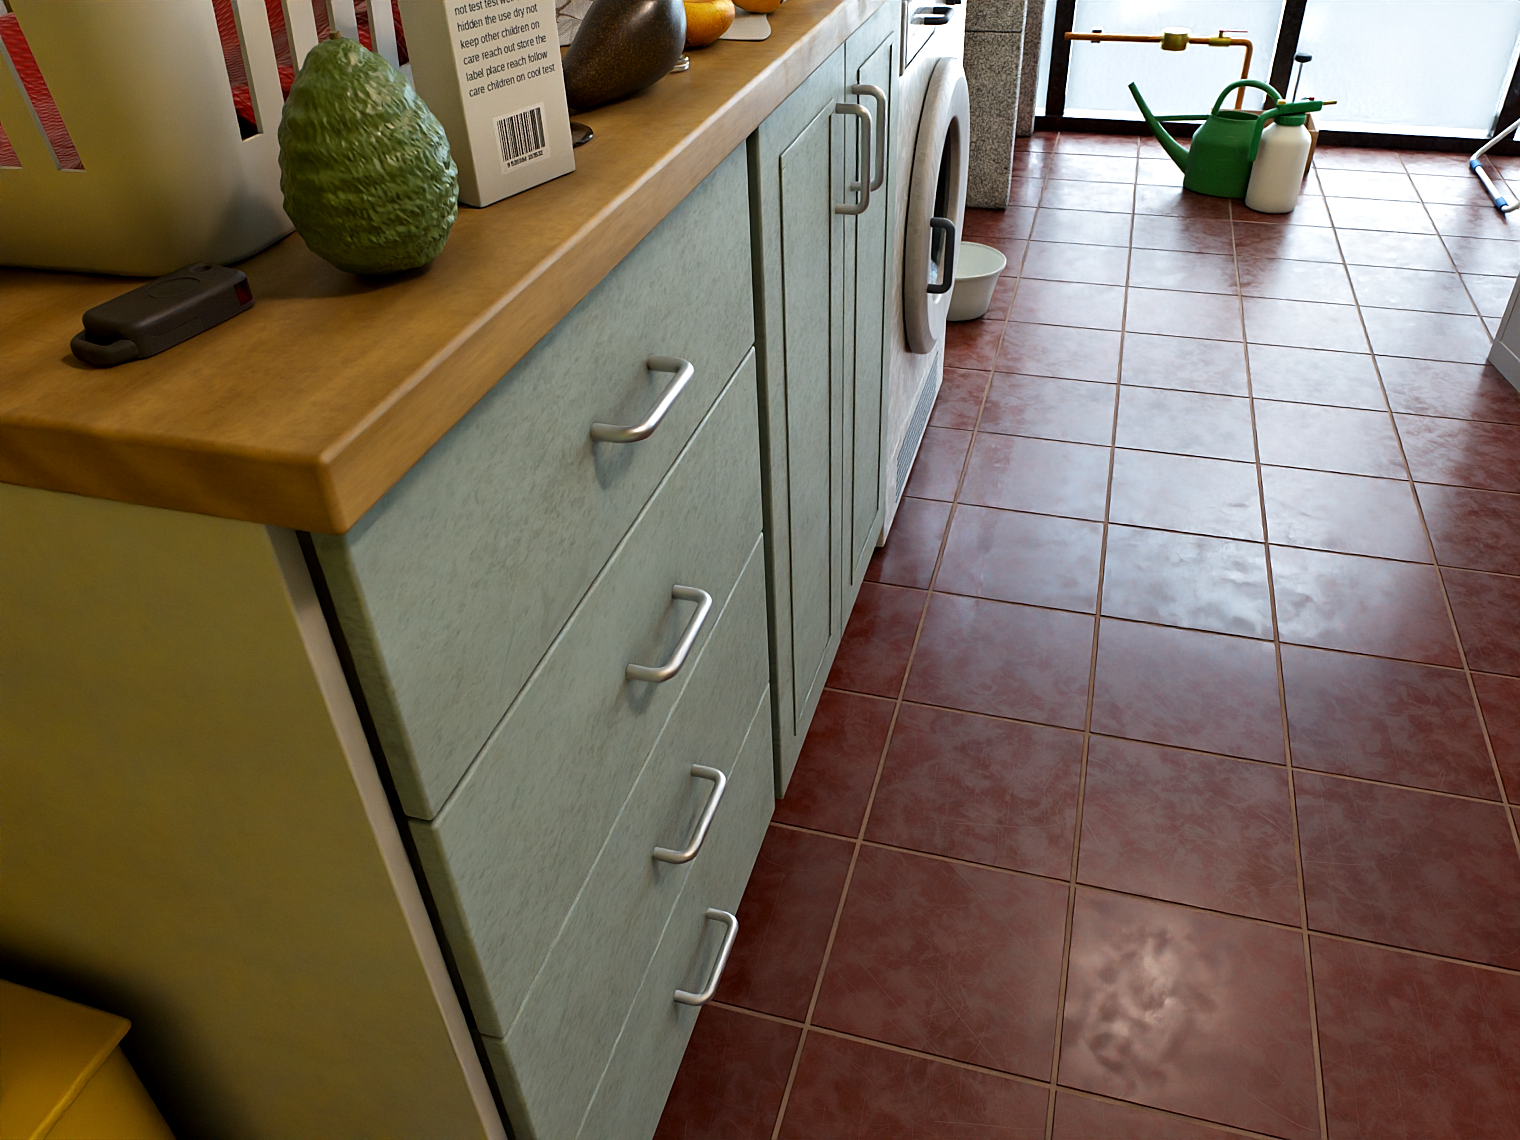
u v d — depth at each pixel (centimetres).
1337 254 279.1
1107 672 160.0
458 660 53.8
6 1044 67.8
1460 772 142.5
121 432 40.6
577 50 70.9
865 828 139.2
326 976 62.7
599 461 66.6
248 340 46.4
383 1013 63.4
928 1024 117.7
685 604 86.3
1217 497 194.5
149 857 60.5
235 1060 74.2
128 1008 74.4
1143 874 132.0
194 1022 72.4
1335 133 347.5
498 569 56.4
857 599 175.5
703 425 84.4
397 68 61.7
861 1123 109.6
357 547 44.7
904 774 146.0
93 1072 66.8
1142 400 222.9
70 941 70.6
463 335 46.3
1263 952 123.0
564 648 65.5
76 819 60.4
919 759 148.0
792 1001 120.5
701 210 77.2
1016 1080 112.6
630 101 74.5
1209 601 171.9
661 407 66.4
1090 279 271.5
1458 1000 117.3
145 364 45.0
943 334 219.9
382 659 47.6
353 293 50.0
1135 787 142.7
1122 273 273.8
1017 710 154.6
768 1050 116.1
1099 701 155.4
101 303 50.3
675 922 96.0
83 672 51.5
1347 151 344.2
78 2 43.6
